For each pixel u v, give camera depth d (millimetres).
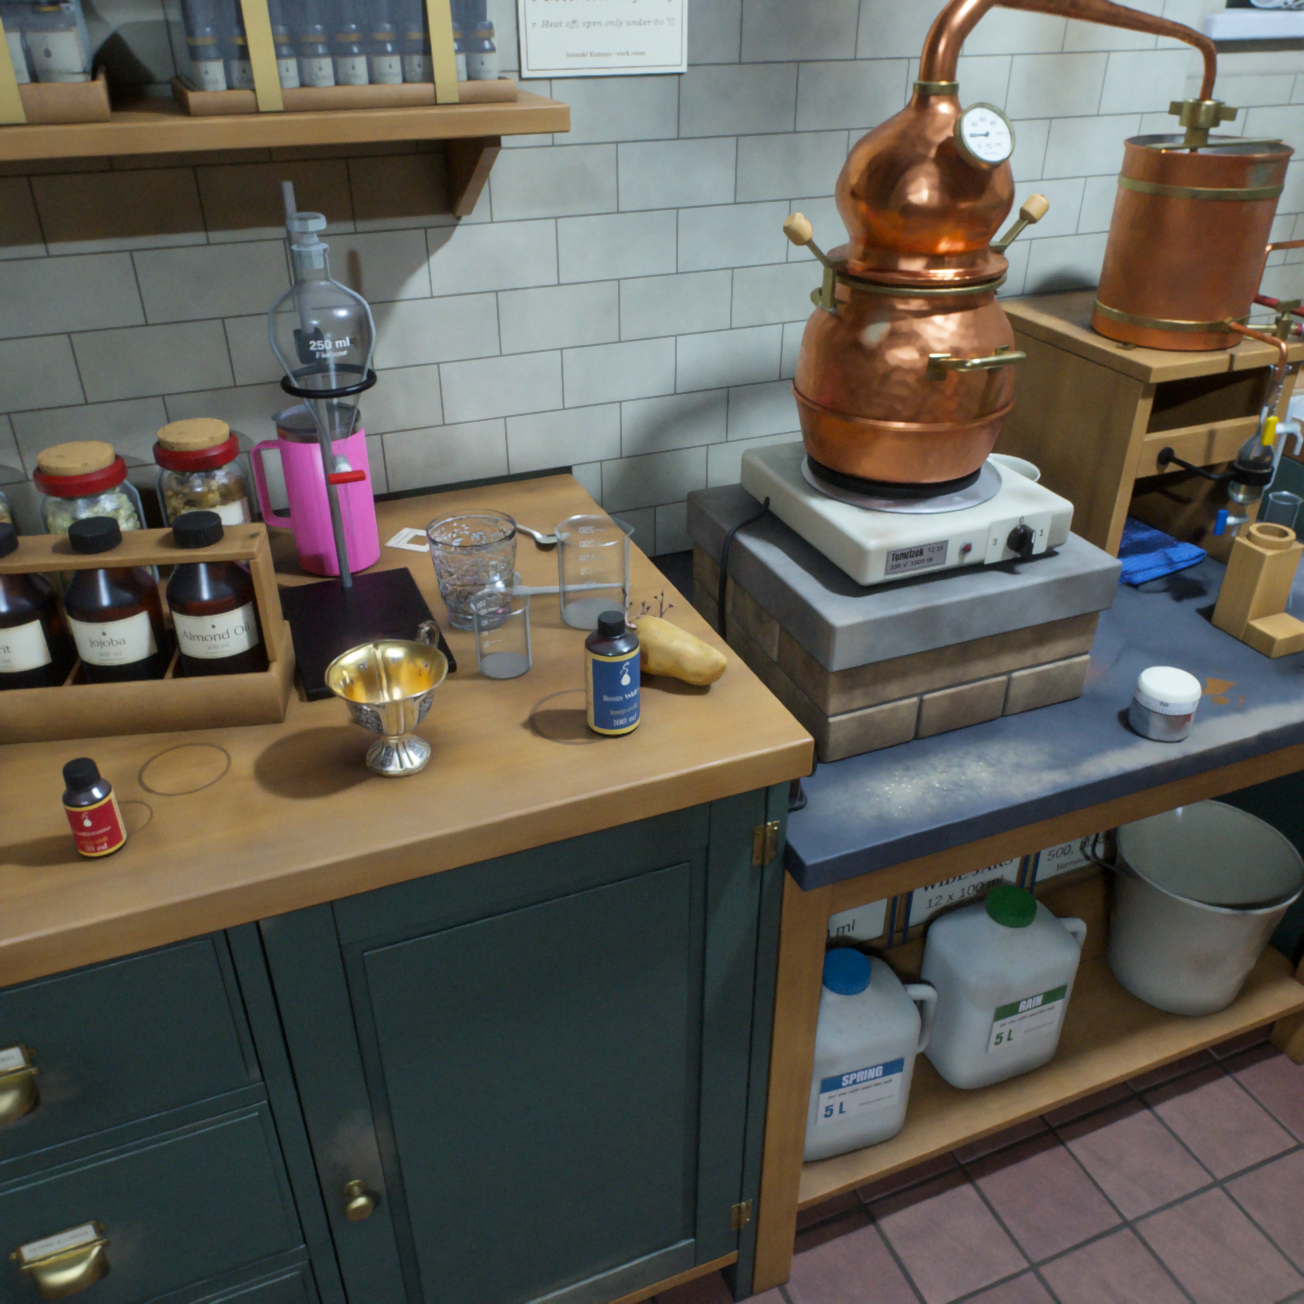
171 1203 988
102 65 1055
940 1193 1574
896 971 1734
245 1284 1077
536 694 1030
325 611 1136
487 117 1025
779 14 1296
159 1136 950
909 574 1127
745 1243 1385
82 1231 964
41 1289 957
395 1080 1027
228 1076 945
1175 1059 1613
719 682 1047
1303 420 1641
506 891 968
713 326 1449
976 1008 1468
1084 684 1304
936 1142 1484
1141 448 1383
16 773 930
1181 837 1743
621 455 1486
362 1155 1054
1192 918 1548
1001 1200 1565
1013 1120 1518
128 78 1093
